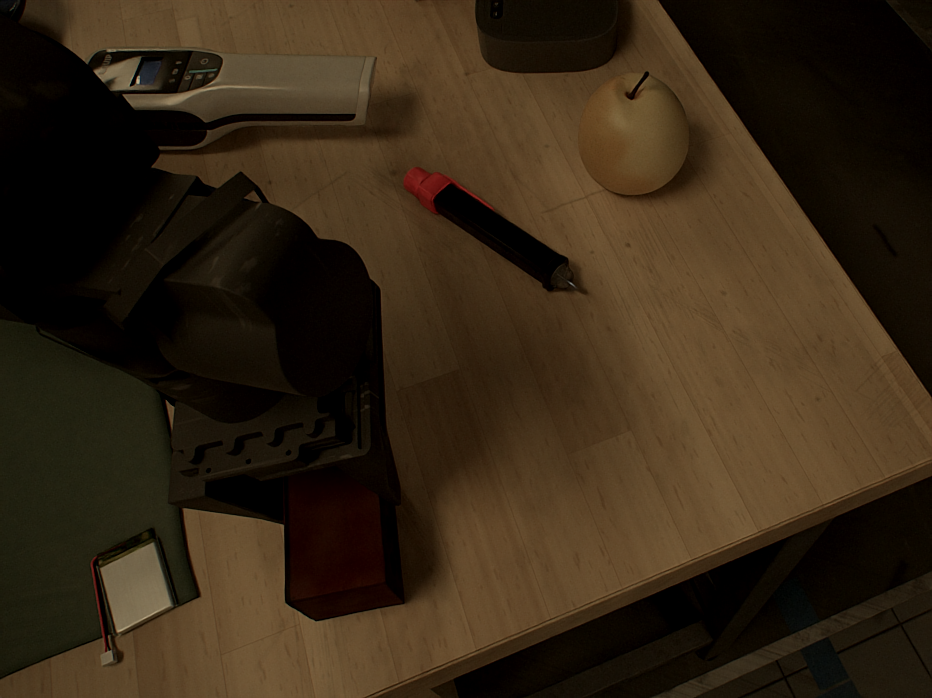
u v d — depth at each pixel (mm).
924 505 1359
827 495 485
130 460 496
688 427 508
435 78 672
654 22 706
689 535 473
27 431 508
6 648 440
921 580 1294
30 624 446
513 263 566
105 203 284
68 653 441
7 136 242
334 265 292
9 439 505
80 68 260
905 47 1942
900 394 519
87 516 479
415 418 512
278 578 461
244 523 478
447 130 641
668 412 513
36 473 493
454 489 488
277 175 618
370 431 380
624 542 471
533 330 545
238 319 269
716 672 1226
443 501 484
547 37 650
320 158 627
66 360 534
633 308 554
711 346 538
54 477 492
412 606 453
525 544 471
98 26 708
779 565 751
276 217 268
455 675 464
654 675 1225
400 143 634
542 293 561
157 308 274
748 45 1949
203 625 448
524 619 449
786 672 1226
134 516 477
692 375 527
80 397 519
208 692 431
